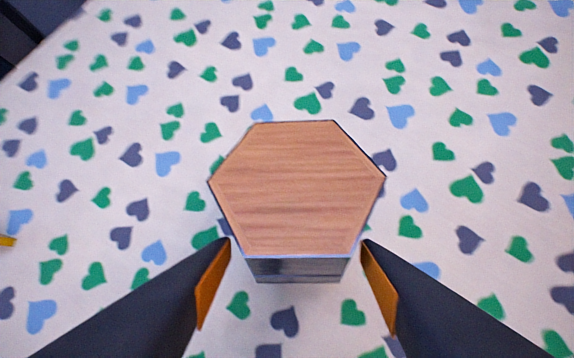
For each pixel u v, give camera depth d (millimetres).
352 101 316
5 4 841
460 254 259
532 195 271
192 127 319
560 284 246
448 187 278
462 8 346
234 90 331
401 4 354
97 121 330
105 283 272
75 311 266
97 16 383
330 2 363
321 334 246
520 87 307
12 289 276
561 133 288
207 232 281
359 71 327
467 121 299
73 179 309
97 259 280
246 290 261
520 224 263
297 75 331
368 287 255
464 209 271
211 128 317
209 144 311
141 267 274
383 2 357
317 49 341
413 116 305
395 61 328
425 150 292
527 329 237
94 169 311
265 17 362
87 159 315
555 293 244
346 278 259
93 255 281
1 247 290
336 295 255
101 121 330
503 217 266
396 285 111
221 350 247
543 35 326
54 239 289
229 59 345
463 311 92
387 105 311
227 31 359
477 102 305
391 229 270
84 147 320
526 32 329
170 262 274
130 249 280
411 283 110
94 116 333
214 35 359
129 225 288
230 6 372
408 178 284
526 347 76
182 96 333
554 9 336
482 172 281
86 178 308
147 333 82
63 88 349
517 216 266
